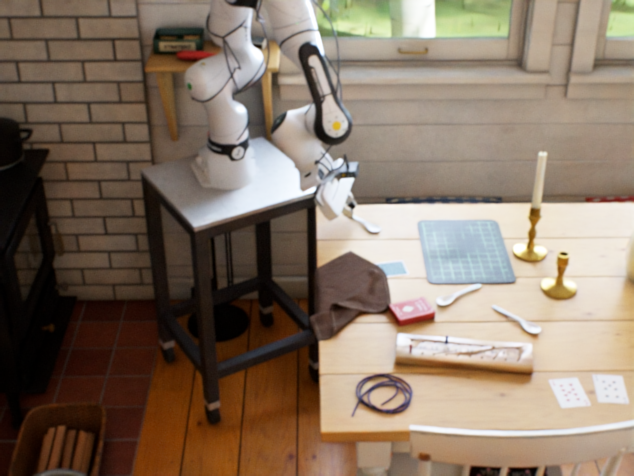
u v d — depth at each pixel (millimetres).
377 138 3334
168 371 3306
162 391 3221
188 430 3067
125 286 3600
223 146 2803
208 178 2897
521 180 3434
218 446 3009
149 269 3563
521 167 3407
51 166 3332
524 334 2250
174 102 3227
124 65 3145
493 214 2700
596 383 2107
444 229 2627
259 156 3042
